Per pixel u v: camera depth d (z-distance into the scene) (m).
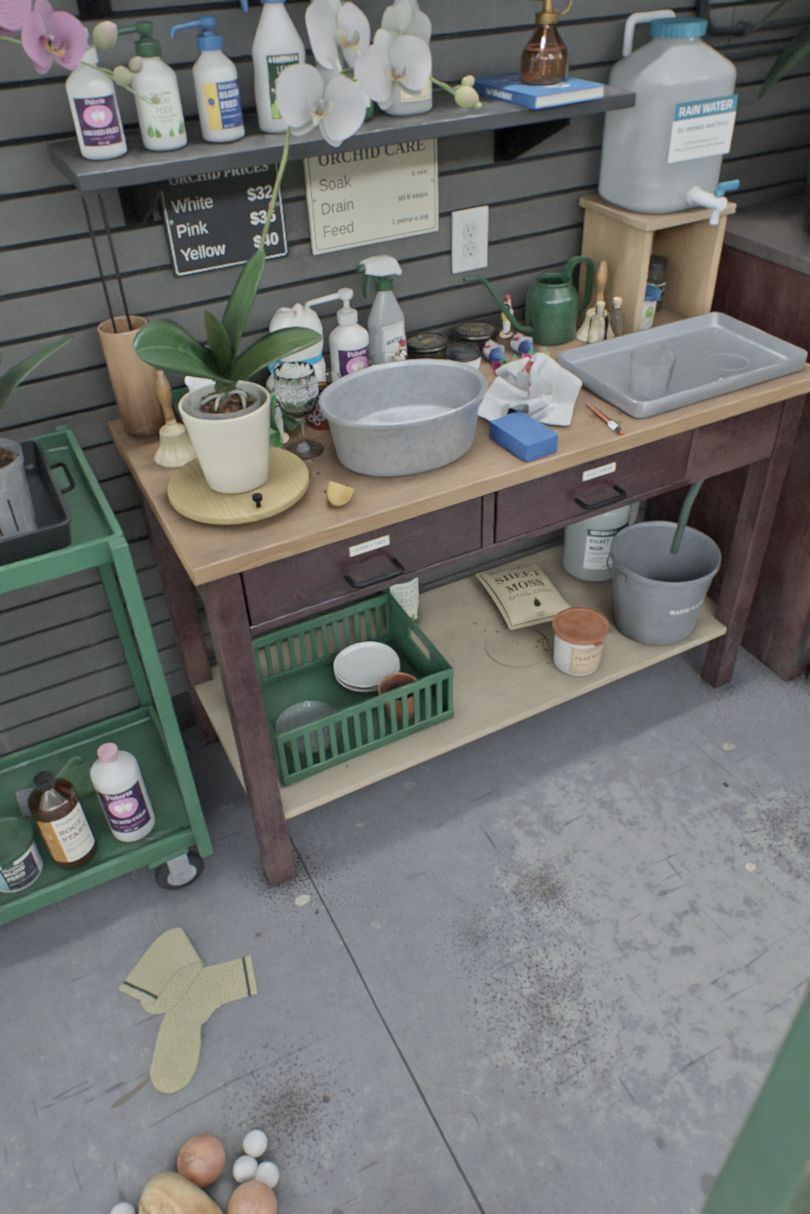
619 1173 1.455
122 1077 1.598
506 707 1.999
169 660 2.105
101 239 1.540
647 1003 1.671
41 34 1.046
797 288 1.903
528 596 2.224
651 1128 1.505
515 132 1.739
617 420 1.655
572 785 2.076
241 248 1.647
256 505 1.405
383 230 1.756
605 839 1.957
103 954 1.784
